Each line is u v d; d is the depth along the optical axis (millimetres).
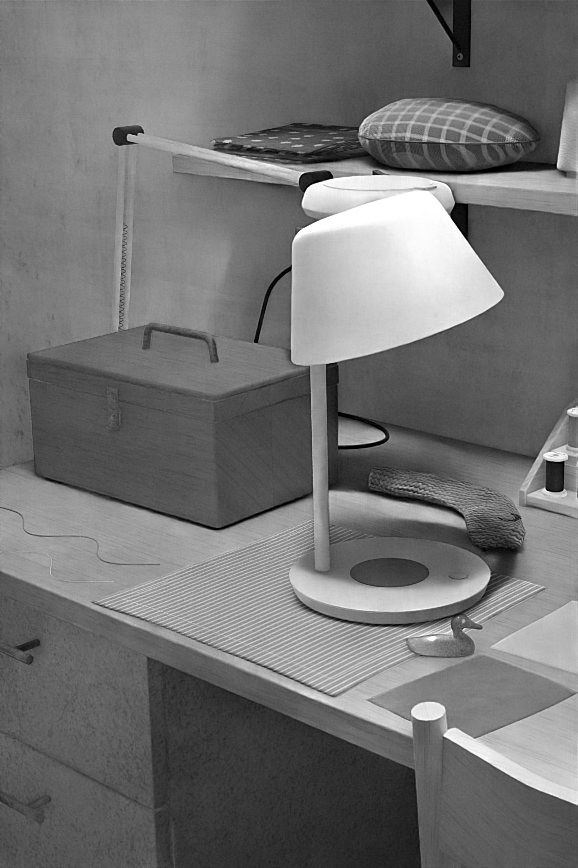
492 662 1298
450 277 1302
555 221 1754
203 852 1534
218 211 2132
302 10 1946
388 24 1857
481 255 1837
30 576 1504
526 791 993
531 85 1736
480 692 1244
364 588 1412
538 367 1815
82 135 2299
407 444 1903
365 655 1312
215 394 1573
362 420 1997
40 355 1747
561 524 1619
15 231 2467
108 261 2322
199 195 2152
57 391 1737
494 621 1381
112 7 2191
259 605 1421
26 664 1571
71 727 1539
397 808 1767
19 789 1634
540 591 1441
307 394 1682
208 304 2189
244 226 2104
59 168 2354
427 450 1878
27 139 2393
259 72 2021
